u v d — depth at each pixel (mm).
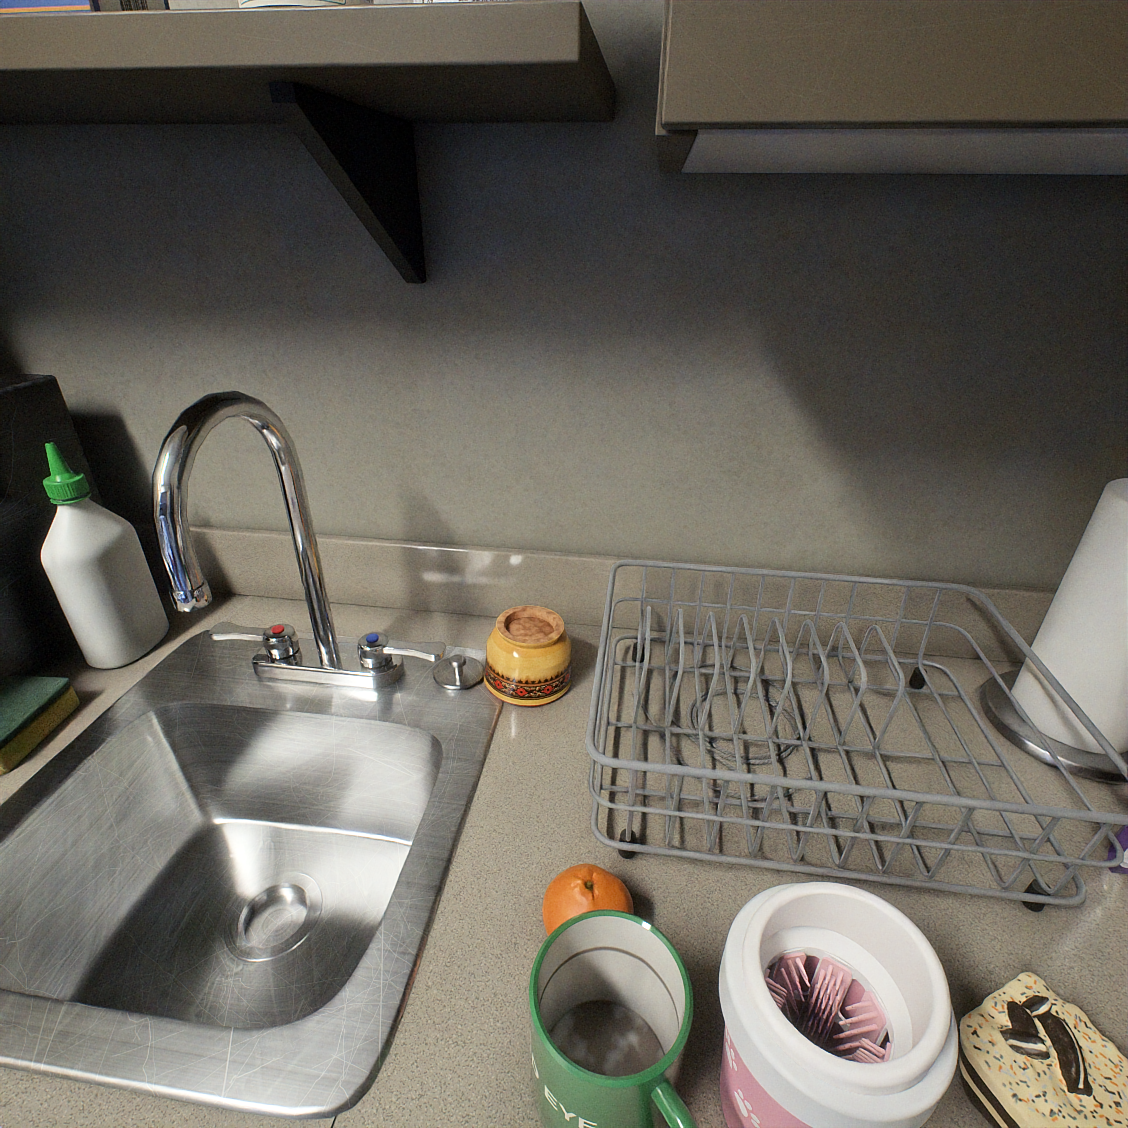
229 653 689
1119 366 555
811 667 684
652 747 580
